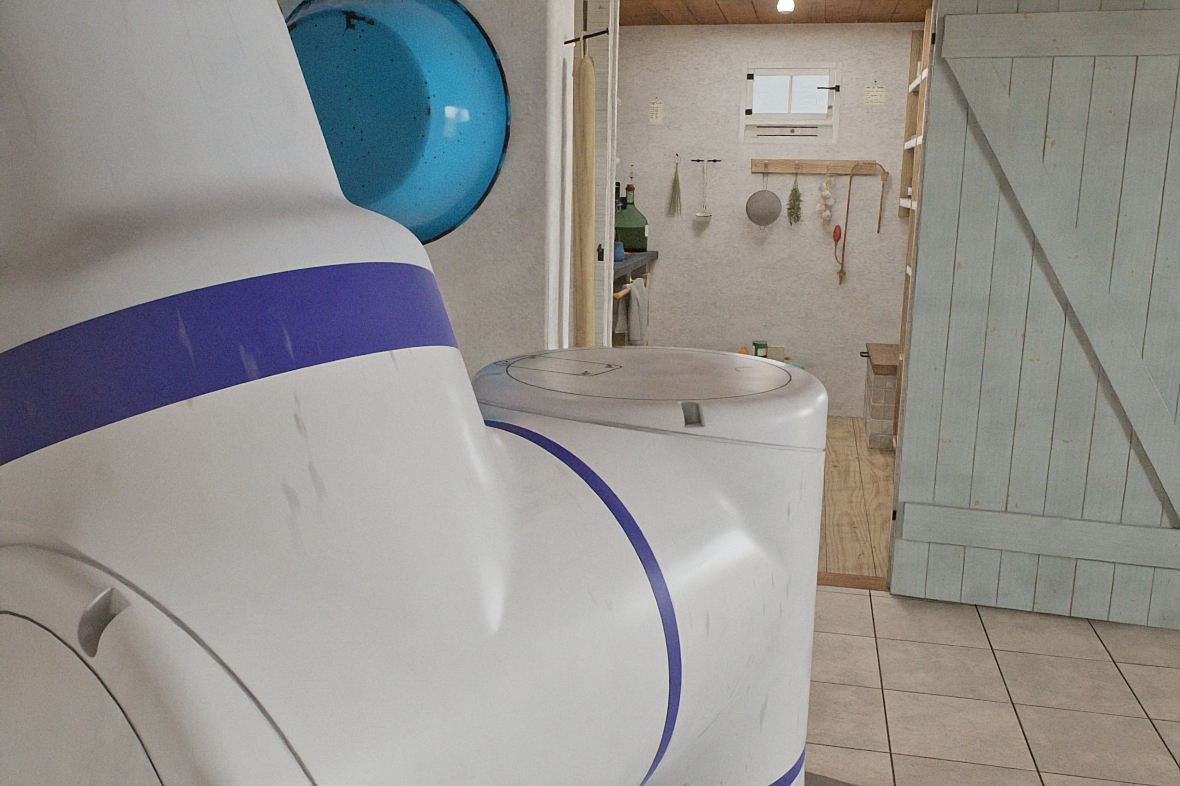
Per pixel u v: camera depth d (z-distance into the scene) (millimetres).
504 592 299
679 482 388
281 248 273
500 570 301
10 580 252
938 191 2872
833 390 5525
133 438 254
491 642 287
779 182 5372
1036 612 3044
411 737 257
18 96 279
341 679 249
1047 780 2186
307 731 237
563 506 340
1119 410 2845
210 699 226
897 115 5189
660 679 345
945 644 2825
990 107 2778
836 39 5179
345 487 268
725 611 383
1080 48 2688
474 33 1048
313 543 261
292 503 261
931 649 2790
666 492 381
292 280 273
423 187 1026
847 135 5258
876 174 5265
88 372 255
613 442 385
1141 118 2696
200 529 254
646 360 492
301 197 299
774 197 5392
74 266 259
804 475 423
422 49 987
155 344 257
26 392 257
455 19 1039
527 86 1066
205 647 235
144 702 225
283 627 248
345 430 272
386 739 251
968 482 2999
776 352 5294
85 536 250
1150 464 2849
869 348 5246
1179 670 2694
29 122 278
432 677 268
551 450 366
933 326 2945
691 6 4740
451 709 269
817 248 5396
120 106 281
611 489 362
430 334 309
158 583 243
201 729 222
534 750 291
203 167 287
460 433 306
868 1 4526
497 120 1058
